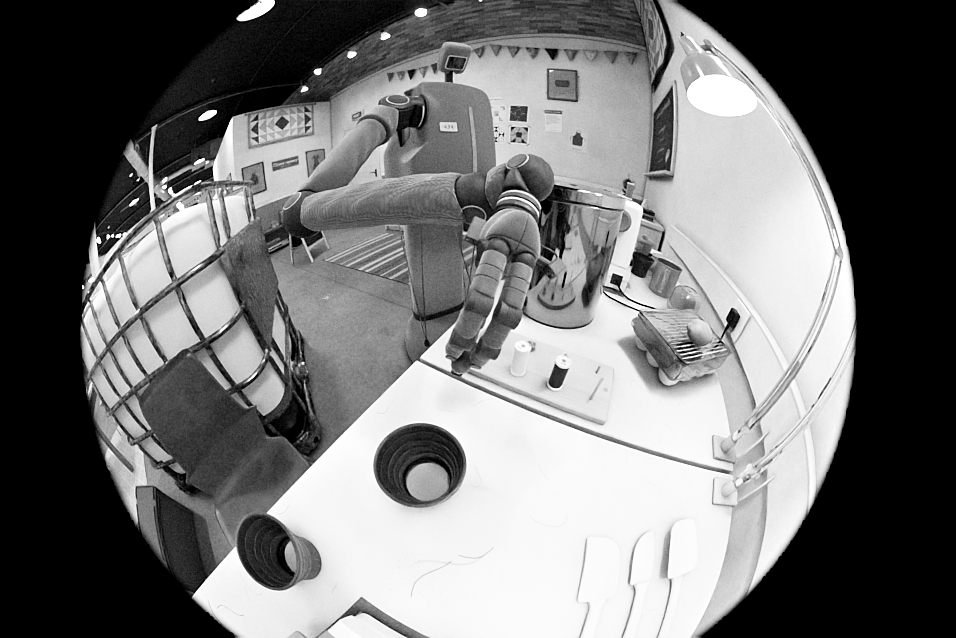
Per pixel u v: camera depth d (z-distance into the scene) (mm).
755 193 228
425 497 241
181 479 414
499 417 336
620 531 183
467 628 105
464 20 1309
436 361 425
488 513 227
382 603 123
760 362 217
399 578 155
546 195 303
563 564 165
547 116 1993
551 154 2275
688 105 486
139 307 201
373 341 1569
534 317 515
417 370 407
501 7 995
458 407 350
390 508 226
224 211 473
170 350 342
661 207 1276
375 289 2132
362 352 1483
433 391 373
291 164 3117
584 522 204
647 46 608
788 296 155
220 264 468
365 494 236
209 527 359
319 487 231
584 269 410
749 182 242
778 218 154
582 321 491
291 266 2759
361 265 2582
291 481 434
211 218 380
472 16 1226
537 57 1491
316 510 205
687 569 88
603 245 383
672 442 267
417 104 604
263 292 824
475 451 294
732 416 289
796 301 127
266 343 699
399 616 112
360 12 906
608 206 334
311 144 3252
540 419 331
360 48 1963
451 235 1225
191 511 350
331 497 224
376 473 197
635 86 1207
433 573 164
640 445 277
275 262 2983
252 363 627
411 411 342
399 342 1566
